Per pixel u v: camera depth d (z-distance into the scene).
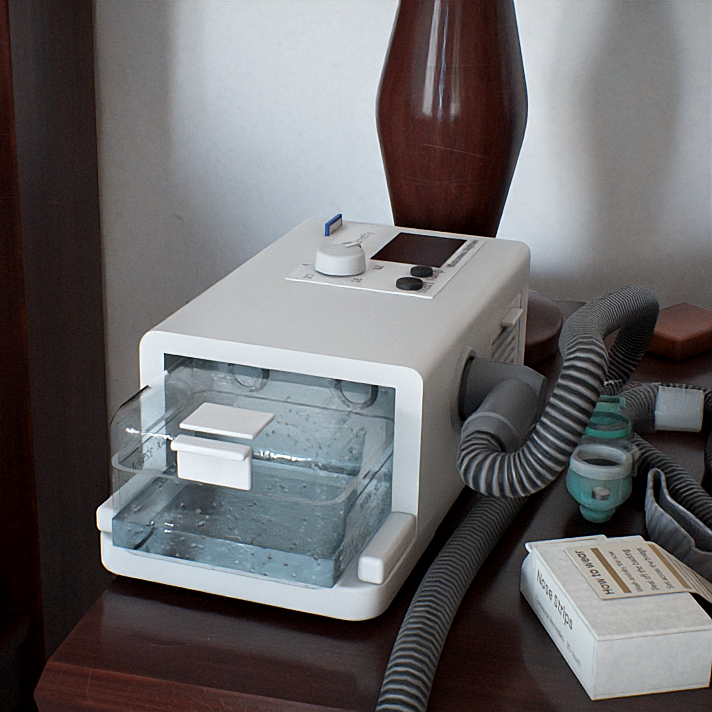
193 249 1.273
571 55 1.143
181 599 0.698
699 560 0.713
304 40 1.189
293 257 0.835
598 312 0.731
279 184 1.235
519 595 0.708
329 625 0.680
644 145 1.152
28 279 1.135
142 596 0.700
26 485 1.187
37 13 1.102
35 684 1.252
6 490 1.194
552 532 0.767
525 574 0.703
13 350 1.149
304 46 1.191
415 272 0.805
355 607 0.670
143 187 1.265
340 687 0.634
